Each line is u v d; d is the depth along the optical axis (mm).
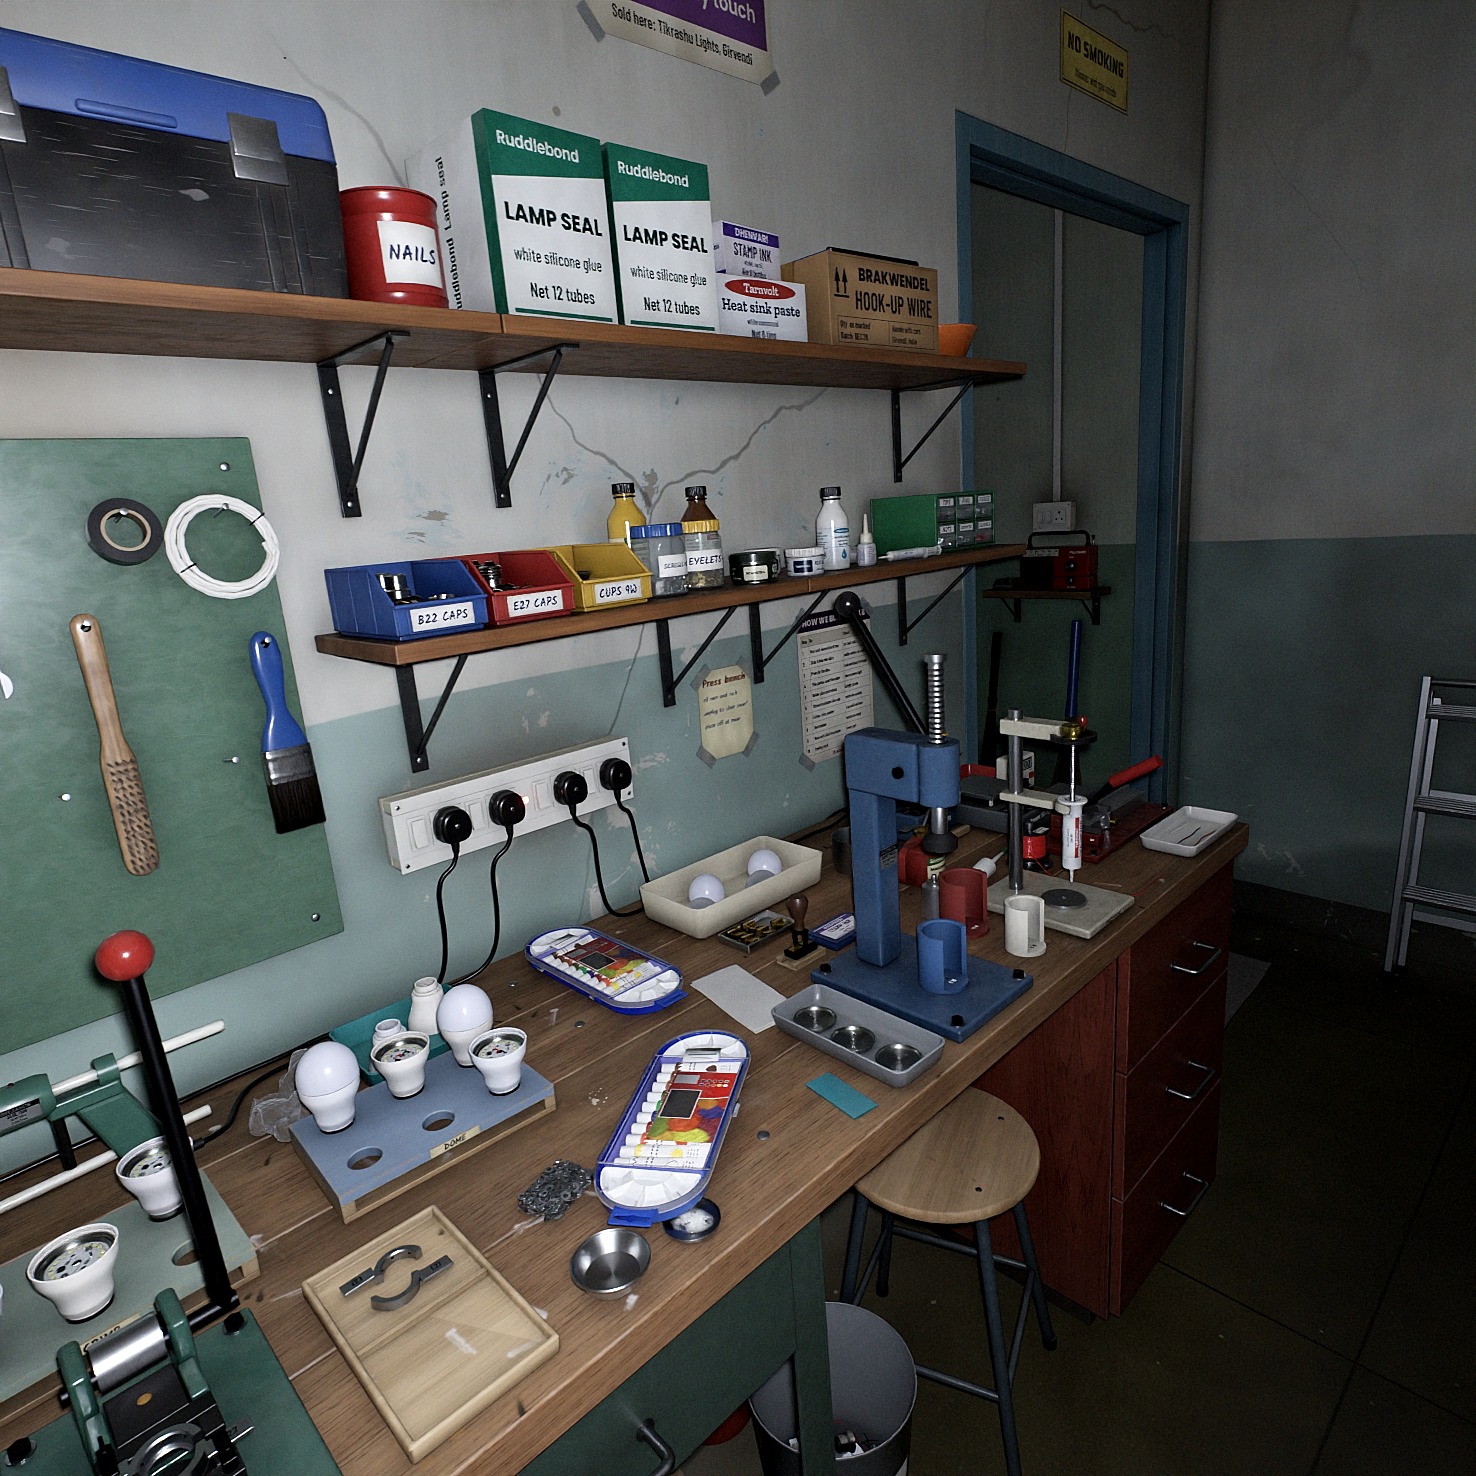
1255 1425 1395
